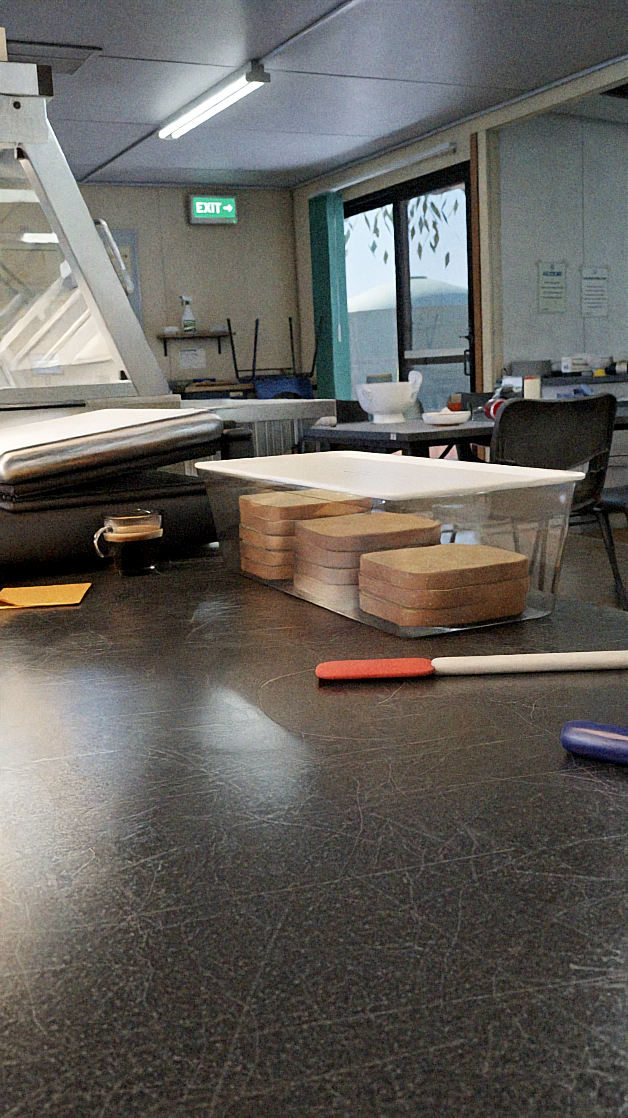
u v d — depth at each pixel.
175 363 8.186
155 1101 0.299
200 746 0.586
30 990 0.357
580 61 5.293
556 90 5.665
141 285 8.000
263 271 8.405
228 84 5.229
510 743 0.566
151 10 4.256
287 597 0.966
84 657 0.790
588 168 6.575
